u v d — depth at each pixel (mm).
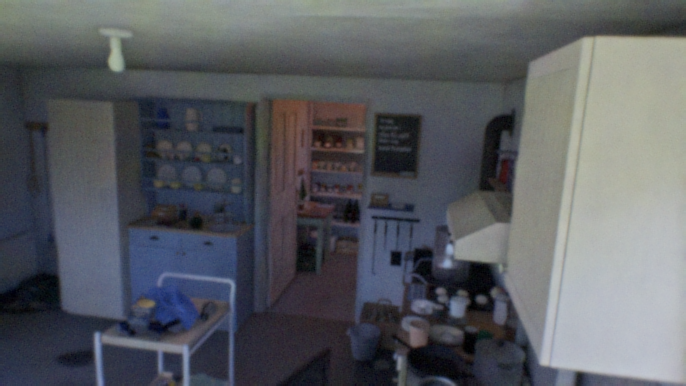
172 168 4323
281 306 4623
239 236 3970
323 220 5457
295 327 4204
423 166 3959
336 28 1443
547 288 1006
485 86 3764
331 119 6049
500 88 3747
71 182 3983
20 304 4409
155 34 1775
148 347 2311
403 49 1888
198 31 1644
